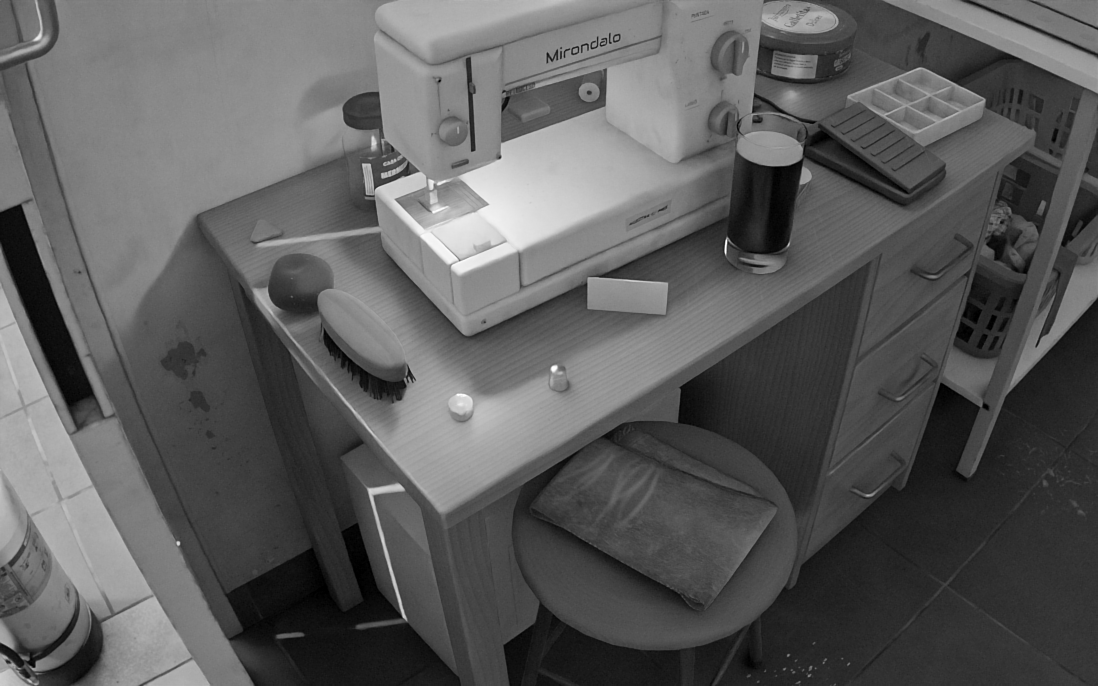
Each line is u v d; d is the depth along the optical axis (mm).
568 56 835
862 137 1119
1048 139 2205
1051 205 1363
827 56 1310
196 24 914
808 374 1261
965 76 2251
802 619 1435
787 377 1295
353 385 805
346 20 1045
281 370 1108
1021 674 1332
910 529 1592
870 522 1606
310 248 964
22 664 1083
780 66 1316
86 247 918
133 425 1049
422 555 1154
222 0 924
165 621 1324
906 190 1068
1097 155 2116
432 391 806
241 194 1042
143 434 1065
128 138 909
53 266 515
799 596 1474
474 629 863
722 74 956
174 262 1011
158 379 1055
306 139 1076
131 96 893
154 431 1076
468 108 780
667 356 860
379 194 911
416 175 939
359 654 1330
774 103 1263
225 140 998
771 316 922
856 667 1358
